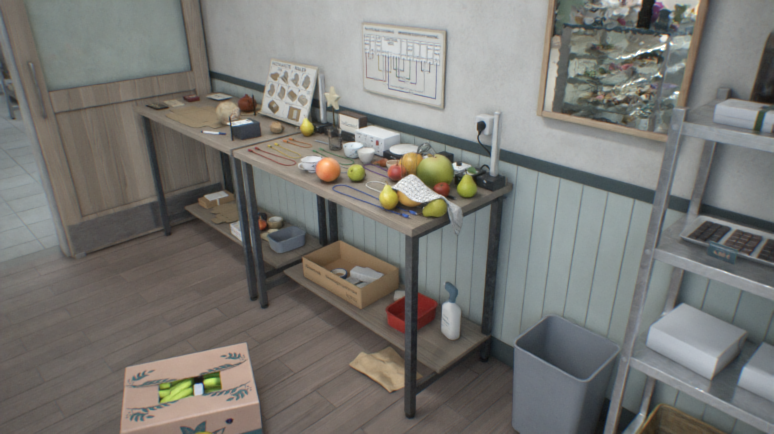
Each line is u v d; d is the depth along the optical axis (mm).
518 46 2058
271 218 3603
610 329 2134
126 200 3681
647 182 1860
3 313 3013
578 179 2035
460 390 2454
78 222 3499
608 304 2107
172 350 2717
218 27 3604
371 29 2572
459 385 2479
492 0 2078
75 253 3545
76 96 3274
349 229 3210
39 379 2538
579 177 2029
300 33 2992
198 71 3742
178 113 3292
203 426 2059
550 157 2102
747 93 1573
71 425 2287
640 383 2110
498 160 2182
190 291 3195
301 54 3042
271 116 3137
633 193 1899
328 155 2586
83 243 3559
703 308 1848
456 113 2371
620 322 2093
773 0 1467
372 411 2342
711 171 1705
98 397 2431
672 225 1668
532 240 2277
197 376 2387
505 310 2506
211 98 3646
